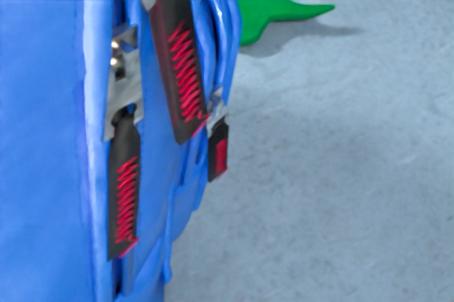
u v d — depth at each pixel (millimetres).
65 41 168
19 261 211
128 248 248
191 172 342
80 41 173
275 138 526
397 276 466
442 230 481
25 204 196
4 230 196
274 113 537
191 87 203
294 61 561
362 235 483
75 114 190
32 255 214
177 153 262
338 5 588
